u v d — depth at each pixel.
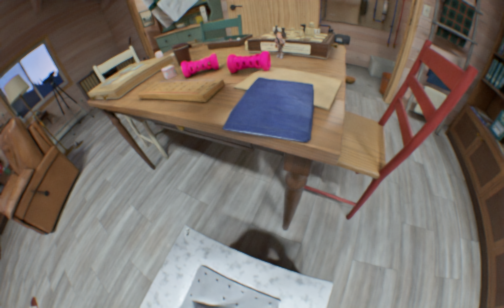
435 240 0.621
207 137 0.460
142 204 1.020
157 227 0.905
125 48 2.584
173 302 0.300
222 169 1.163
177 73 0.555
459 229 0.596
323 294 0.296
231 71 0.442
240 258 0.376
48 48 1.216
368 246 0.719
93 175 1.266
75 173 1.213
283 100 0.315
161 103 0.394
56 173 0.961
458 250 0.518
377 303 0.516
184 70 0.452
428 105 0.316
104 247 0.798
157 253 0.795
